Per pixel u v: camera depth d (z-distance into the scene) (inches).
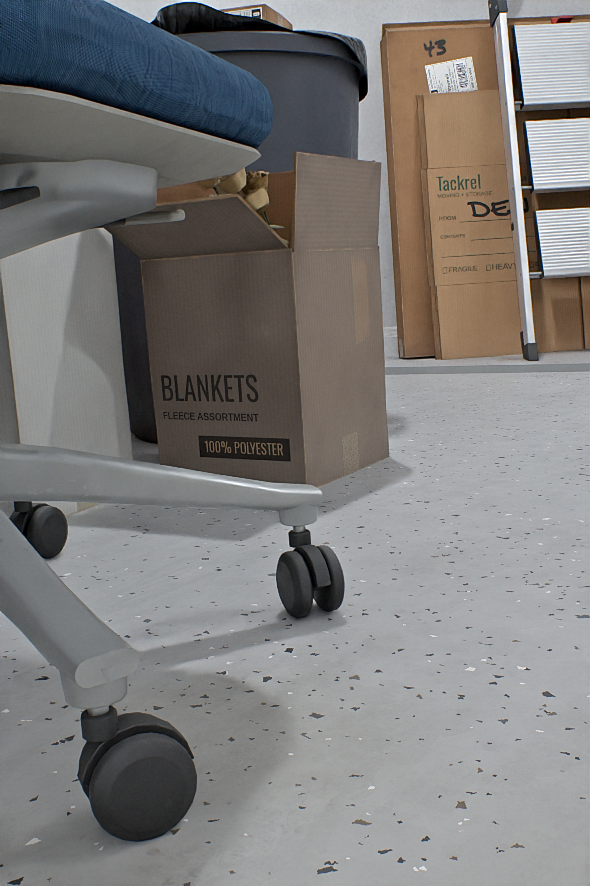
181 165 29.72
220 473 58.41
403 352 128.66
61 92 21.79
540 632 32.71
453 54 124.57
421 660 31.03
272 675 30.62
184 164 29.73
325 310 56.56
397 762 24.79
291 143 68.61
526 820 21.90
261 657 32.11
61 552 46.33
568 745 25.10
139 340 73.17
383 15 127.23
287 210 64.91
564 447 63.57
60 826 22.88
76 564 44.18
